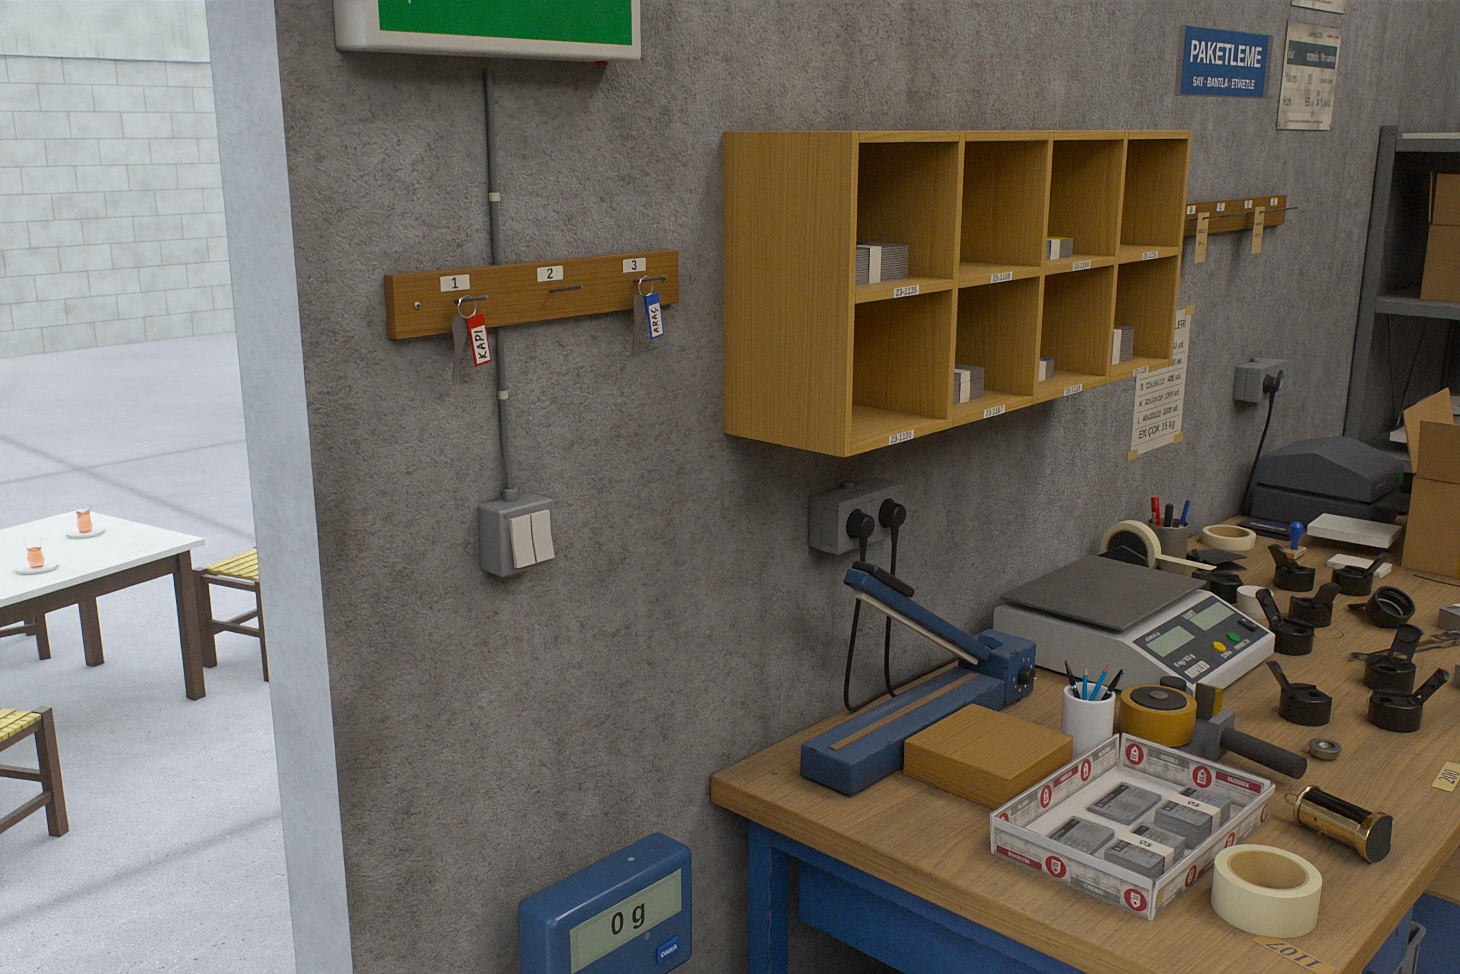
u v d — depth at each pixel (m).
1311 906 1.389
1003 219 1.794
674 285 1.523
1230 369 2.766
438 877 1.441
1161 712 1.798
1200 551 2.612
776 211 1.526
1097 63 2.154
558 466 1.463
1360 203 3.156
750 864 1.767
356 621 1.306
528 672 1.484
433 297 1.288
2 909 2.962
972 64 1.900
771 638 1.795
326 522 1.262
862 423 1.648
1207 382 2.693
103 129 10.359
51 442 7.395
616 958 1.504
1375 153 3.171
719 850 1.793
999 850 1.544
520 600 1.457
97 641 4.297
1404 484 3.828
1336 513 2.752
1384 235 3.201
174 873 3.104
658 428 1.566
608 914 1.480
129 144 10.522
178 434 7.586
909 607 1.744
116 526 4.077
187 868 3.125
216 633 4.301
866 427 1.626
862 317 1.728
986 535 2.161
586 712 1.562
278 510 1.301
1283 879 1.457
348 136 1.208
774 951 1.782
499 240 1.341
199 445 7.321
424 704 1.386
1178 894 1.459
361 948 1.382
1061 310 1.989
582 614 1.529
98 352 10.392
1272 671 1.902
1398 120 3.248
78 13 10.048
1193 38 2.381
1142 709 1.807
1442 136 3.155
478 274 1.321
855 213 1.461
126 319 10.746
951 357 1.650
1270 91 2.667
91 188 10.371
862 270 1.565
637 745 1.637
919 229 1.643
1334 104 2.927
